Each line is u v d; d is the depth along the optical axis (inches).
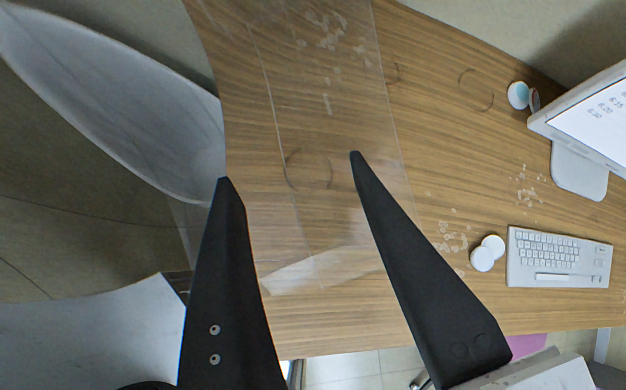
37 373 9.61
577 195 27.46
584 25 14.59
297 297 15.54
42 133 17.75
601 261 31.99
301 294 15.65
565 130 18.17
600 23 14.23
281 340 15.62
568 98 14.88
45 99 13.55
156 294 11.22
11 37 13.15
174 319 12.23
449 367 2.73
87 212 19.12
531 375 2.74
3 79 17.07
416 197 18.20
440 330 2.78
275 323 15.13
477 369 2.94
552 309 30.42
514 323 27.63
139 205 20.50
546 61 18.89
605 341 83.46
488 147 20.10
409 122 16.07
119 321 10.43
